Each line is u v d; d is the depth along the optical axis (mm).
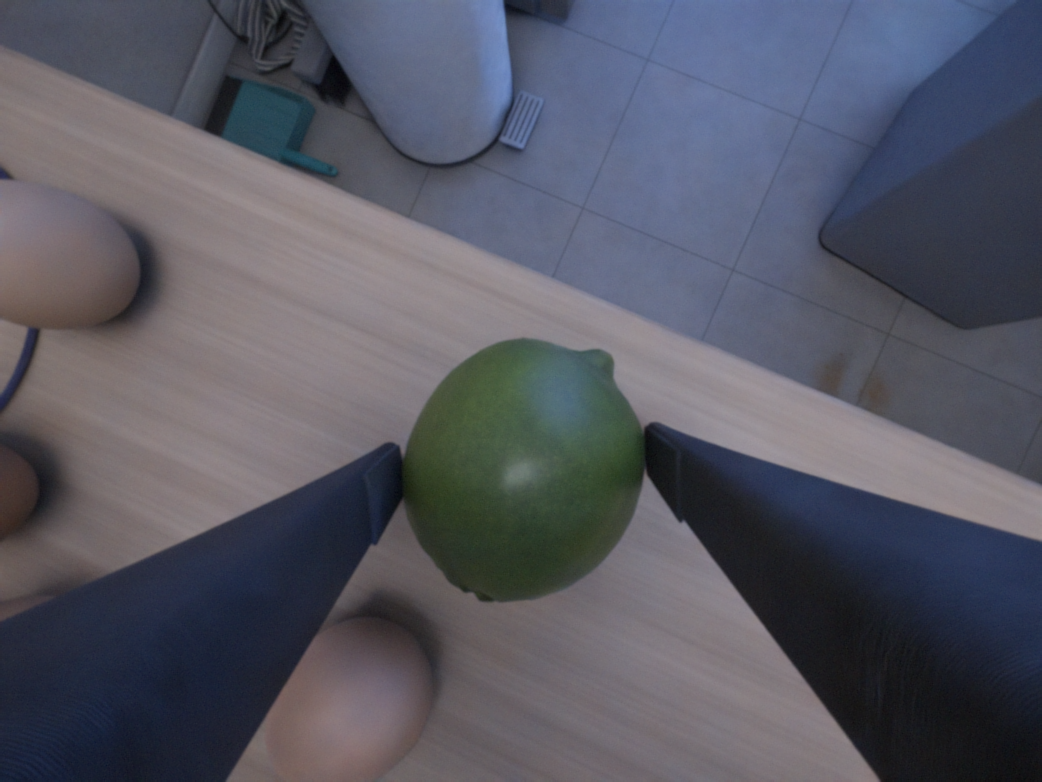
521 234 1094
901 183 803
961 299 945
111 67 924
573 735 173
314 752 134
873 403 1049
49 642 52
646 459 141
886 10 1053
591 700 173
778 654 169
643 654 172
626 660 172
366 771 138
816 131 1060
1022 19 742
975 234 785
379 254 178
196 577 65
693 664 171
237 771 180
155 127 184
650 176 1079
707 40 1074
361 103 1117
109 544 183
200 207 182
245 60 1133
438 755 176
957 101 786
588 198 1086
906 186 791
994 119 641
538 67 1095
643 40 1082
